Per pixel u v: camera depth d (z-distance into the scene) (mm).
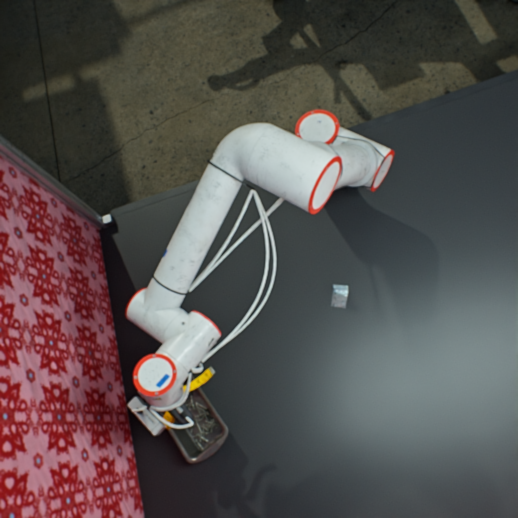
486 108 1420
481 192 1339
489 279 1259
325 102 2584
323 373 1257
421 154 1409
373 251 1340
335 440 1200
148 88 2835
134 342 1379
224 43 2842
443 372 1206
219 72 2779
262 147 854
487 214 1316
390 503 1134
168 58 2882
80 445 1046
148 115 2770
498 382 1176
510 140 1374
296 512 1163
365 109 2525
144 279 1439
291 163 833
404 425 1183
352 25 2717
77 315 1215
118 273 1461
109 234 1511
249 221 1438
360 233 1364
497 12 2573
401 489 1139
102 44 3017
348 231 1372
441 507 1113
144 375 864
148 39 2961
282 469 1200
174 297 945
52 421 976
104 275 1456
